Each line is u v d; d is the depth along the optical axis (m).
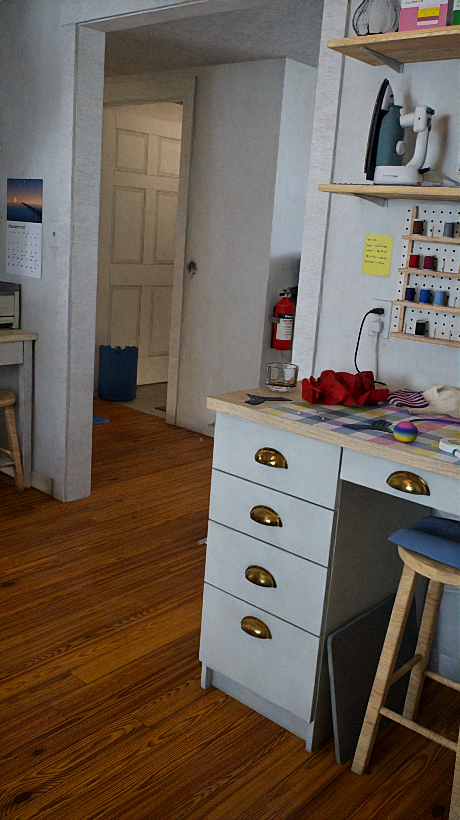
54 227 3.247
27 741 1.870
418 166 1.978
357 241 2.281
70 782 1.744
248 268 4.346
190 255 4.635
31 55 3.211
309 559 1.804
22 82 3.277
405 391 2.054
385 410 1.911
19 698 2.034
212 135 4.395
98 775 1.773
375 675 1.801
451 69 2.020
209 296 4.575
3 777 1.742
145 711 2.022
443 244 2.079
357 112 2.224
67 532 3.130
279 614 1.890
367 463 1.661
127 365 5.381
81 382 3.374
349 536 1.816
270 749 1.909
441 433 1.722
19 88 3.297
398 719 1.772
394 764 1.886
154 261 5.829
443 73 2.036
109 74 4.828
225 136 4.331
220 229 4.448
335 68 2.234
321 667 1.850
